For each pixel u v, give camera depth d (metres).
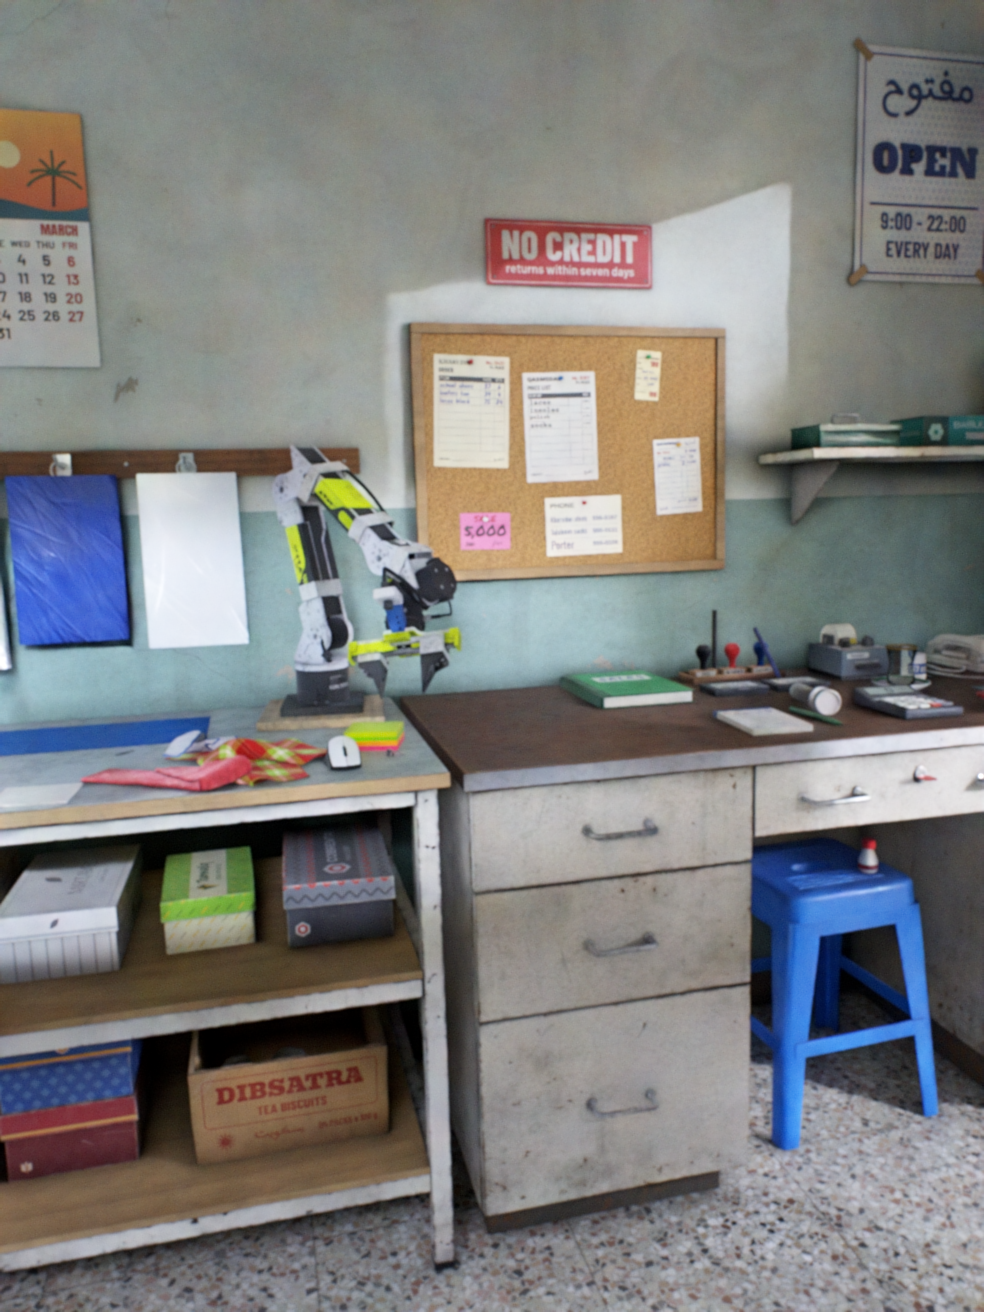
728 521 2.057
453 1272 1.469
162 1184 1.428
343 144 1.778
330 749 1.385
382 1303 1.415
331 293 1.808
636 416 1.962
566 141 1.872
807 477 2.016
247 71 1.724
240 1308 1.413
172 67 1.696
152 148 1.705
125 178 1.701
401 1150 1.489
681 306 1.970
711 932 1.493
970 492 2.187
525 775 1.363
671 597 2.050
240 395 1.794
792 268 2.016
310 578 1.687
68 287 1.697
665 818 1.448
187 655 1.833
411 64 1.788
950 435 1.982
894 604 2.179
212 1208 1.378
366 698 1.834
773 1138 1.750
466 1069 1.533
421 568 1.572
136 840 1.856
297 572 1.701
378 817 1.911
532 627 1.986
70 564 1.715
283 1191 1.405
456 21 1.796
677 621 2.060
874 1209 1.576
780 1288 1.422
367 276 1.819
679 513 2.012
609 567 1.986
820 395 2.069
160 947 1.507
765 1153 1.720
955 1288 1.413
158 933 1.559
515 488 1.923
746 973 1.517
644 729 1.577
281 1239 1.547
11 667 1.763
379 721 1.663
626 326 1.928
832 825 1.519
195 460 1.775
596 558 1.982
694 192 1.945
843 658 1.956
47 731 1.686
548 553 1.955
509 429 1.904
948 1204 1.583
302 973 1.407
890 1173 1.660
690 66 1.910
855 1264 1.463
